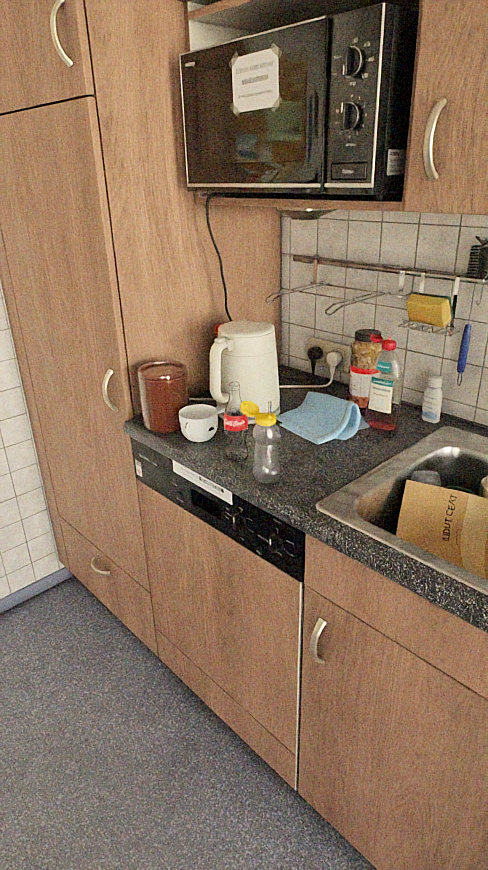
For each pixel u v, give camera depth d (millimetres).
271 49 1002
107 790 1514
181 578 1493
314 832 1404
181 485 1332
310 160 1016
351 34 893
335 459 1205
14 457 1989
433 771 996
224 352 1331
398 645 962
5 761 1597
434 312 1224
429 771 1004
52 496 2063
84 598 2202
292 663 1225
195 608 1488
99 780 1540
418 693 962
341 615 1048
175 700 1767
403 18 878
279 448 1259
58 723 1703
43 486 2107
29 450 2022
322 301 1574
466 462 1244
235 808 1463
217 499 1235
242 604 1302
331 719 1182
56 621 2092
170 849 1378
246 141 1121
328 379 1641
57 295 1505
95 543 1887
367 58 887
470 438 1275
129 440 1462
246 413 1084
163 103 1238
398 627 947
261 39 1013
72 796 1502
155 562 1582
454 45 818
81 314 1437
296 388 1595
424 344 1381
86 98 1126
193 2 1193
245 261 1544
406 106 948
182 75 1189
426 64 855
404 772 1058
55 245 1423
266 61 1019
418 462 1190
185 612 1541
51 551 2218
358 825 1235
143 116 1215
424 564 883
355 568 979
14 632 2047
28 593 2197
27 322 1717
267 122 1068
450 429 1321
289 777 1401
